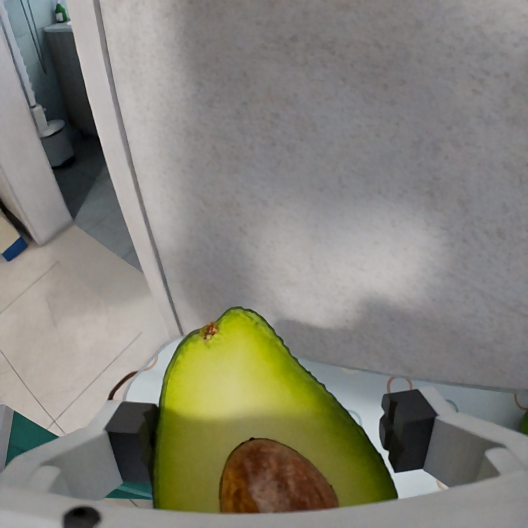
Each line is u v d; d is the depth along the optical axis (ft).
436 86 0.712
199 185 1.544
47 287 4.620
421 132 0.815
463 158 0.783
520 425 0.799
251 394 0.315
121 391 3.673
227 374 0.325
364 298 1.361
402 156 0.894
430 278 1.093
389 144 0.896
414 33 0.658
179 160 1.514
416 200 0.953
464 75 0.651
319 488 0.238
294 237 1.387
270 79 0.983
